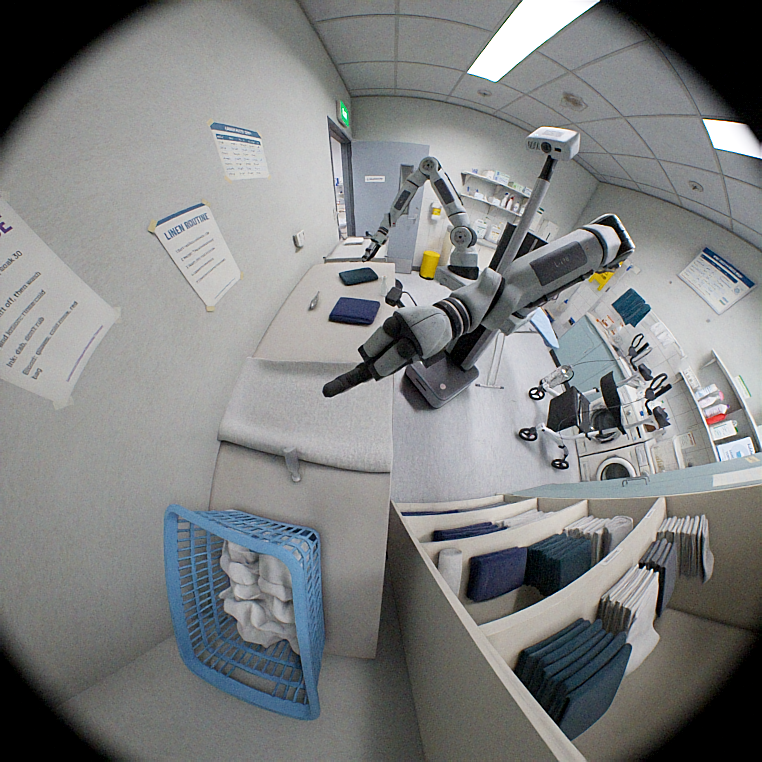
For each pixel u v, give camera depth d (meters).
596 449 0.951
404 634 0.229
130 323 0.127
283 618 0.163
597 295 1.054
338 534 0.351
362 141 0.716
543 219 1.143
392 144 0.743
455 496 1.140
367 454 0.424
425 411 1.459
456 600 0.144
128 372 0.141
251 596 0.182
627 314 0.593
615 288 0.750
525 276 0.152
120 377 0.123
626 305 0.579
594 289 1.073
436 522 0.691
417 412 1.454
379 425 0.463
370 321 0.650
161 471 0.210
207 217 0.201
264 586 0.200
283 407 0.483
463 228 0.504
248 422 0.455
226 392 0.474
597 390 0.805
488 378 1.530
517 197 1.040
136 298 0.125
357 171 1.076
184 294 0.246
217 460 0.411
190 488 0.289
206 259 0.269
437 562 0.357
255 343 0.608
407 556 0.437
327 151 0.526
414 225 1.755
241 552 0.227
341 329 0.653
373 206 1.536
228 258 0.345
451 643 0.084
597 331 0.998
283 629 0.146
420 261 2.457
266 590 0.195
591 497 0.372
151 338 0.186
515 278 0.159
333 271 0.903
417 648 0.139
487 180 0.961
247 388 0.509
